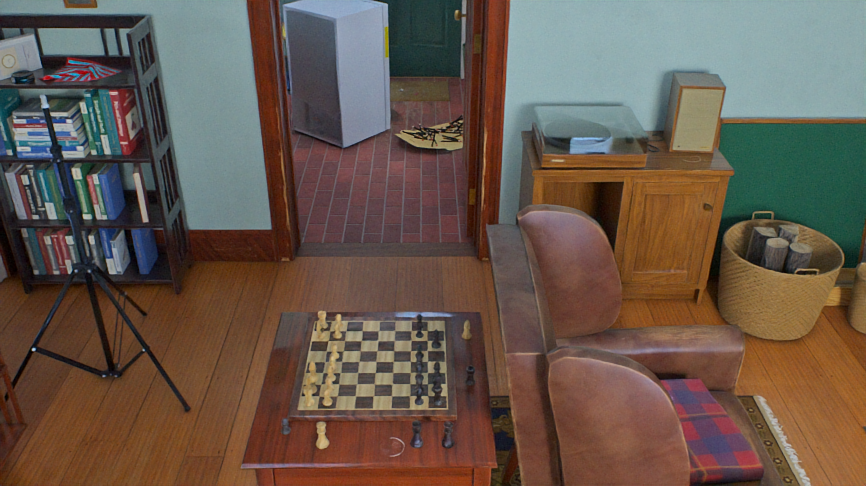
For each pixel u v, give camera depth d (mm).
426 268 3971
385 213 4465
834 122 3641
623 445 1787
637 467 1816
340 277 3896
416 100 5997
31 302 3700
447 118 5700
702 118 3392
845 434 2984
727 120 3633
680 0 3403
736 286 3452
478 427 1971
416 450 1903
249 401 3125
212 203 3871
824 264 3549
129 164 3762
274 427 1968
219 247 3974
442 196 4648
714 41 3494
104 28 3398
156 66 3444
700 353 2482
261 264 3995
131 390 3177
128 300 3407
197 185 3821
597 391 1718
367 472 1921
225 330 3521
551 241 2298
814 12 3434
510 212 3913
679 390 2378
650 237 3503
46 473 2799
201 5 3392
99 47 3479
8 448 2751
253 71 3540
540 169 3325
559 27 3456
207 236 3946
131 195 3800
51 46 3474
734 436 2208
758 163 3698
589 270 2367
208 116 3645
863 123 3647
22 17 3370
